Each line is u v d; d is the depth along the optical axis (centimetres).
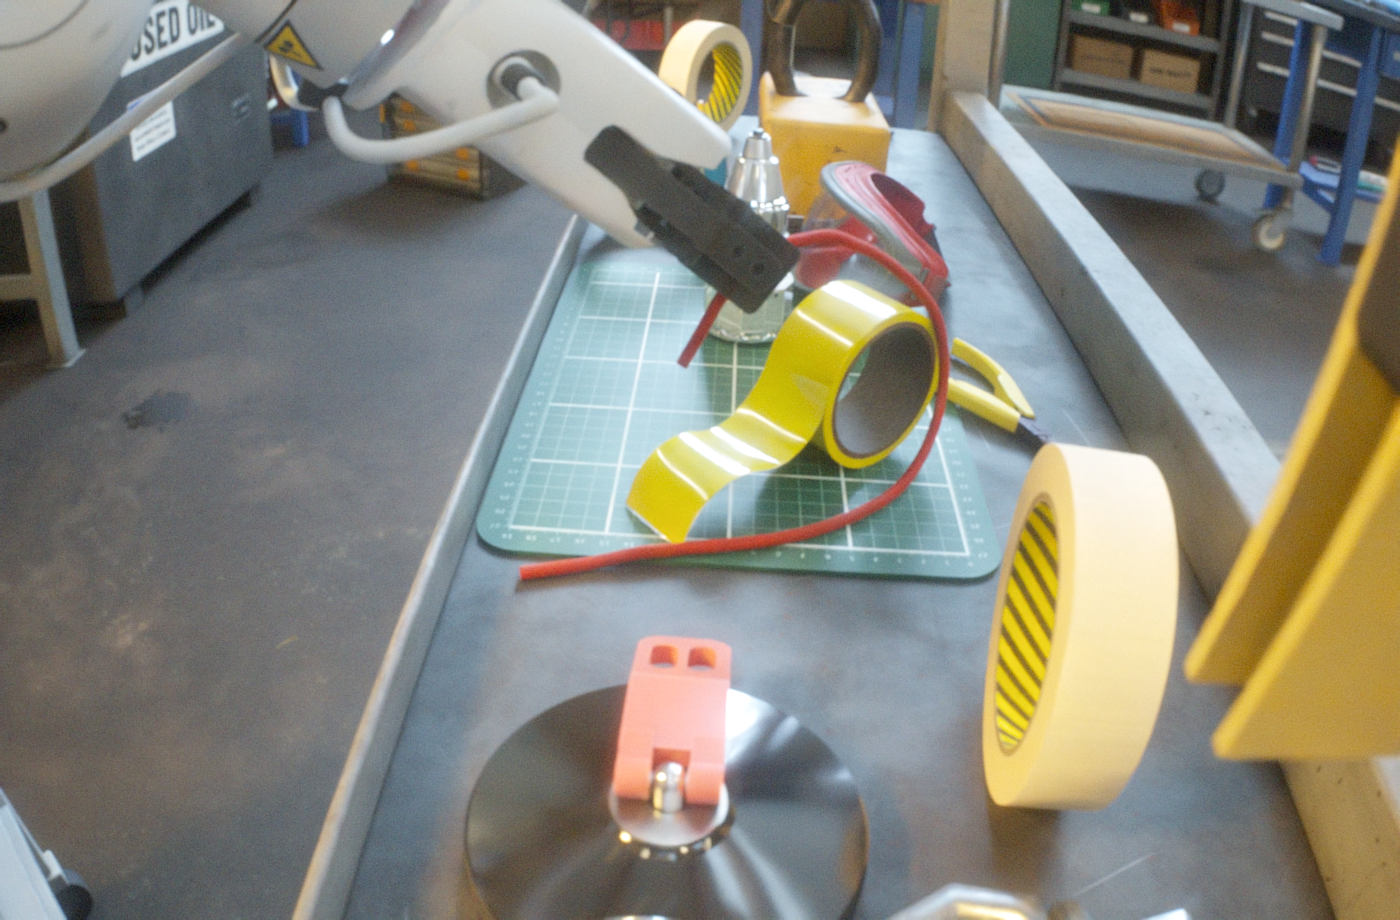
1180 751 32.6
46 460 152.0
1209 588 39.3
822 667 36.3
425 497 148.8
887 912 27.6
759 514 43.4
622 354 54.9
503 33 25.8
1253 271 253.4
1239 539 36.9
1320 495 12.2
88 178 174.4
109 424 162.4
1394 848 23.2
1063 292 61.3
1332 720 12.4
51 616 120.5
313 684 115.9
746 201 52.1
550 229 241.2
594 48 27.1
